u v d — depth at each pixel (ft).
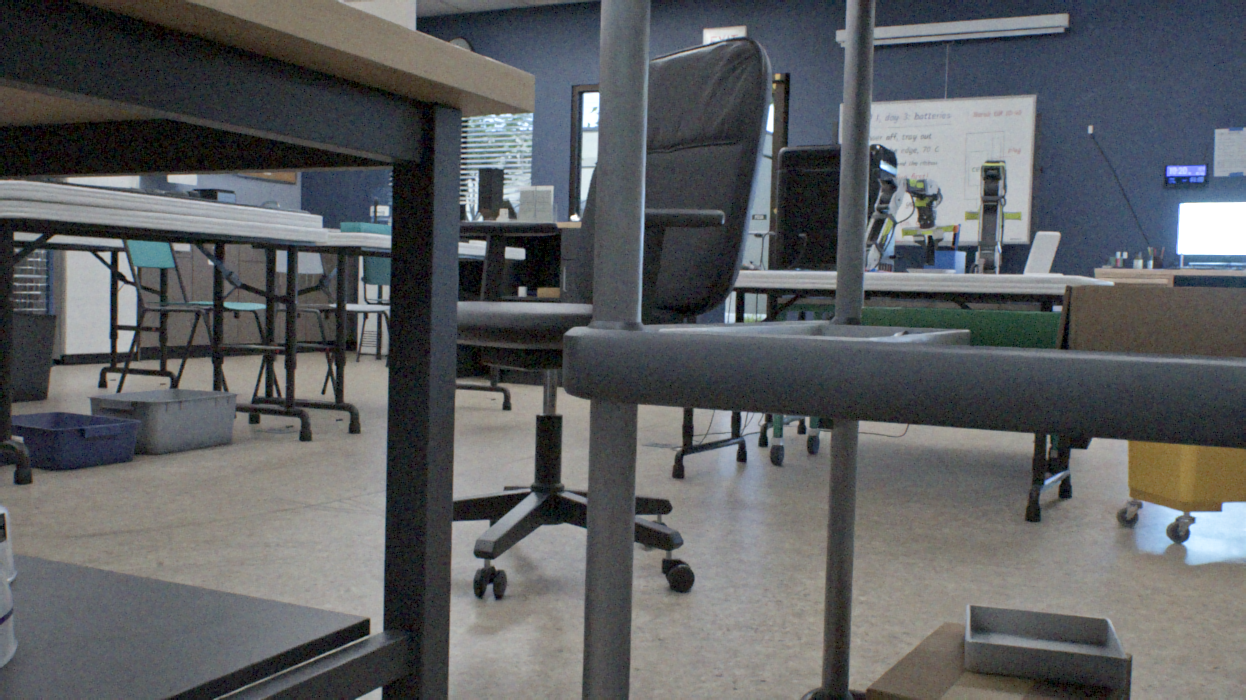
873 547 8.246
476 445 13.091
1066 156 23.816
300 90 3.095
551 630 5.979
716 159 7.208
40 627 3.438
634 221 1.888
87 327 23.838
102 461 10.879
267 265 14.312
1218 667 5.686
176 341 26.078
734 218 7.082
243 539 7.904
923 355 1.621
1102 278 21.648
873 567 7.621
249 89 2.922
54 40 2.404
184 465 11.038
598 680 1.915
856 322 3.343
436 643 3.756
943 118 23.347
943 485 11.181
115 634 3.391
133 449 11.179
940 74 24.866
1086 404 1.530
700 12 27.207
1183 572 7.742
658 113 7.815
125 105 2.609
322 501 9.392
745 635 5.992
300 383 20.771
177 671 3.084
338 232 14.390
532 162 29.273
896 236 23.818
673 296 7.342
